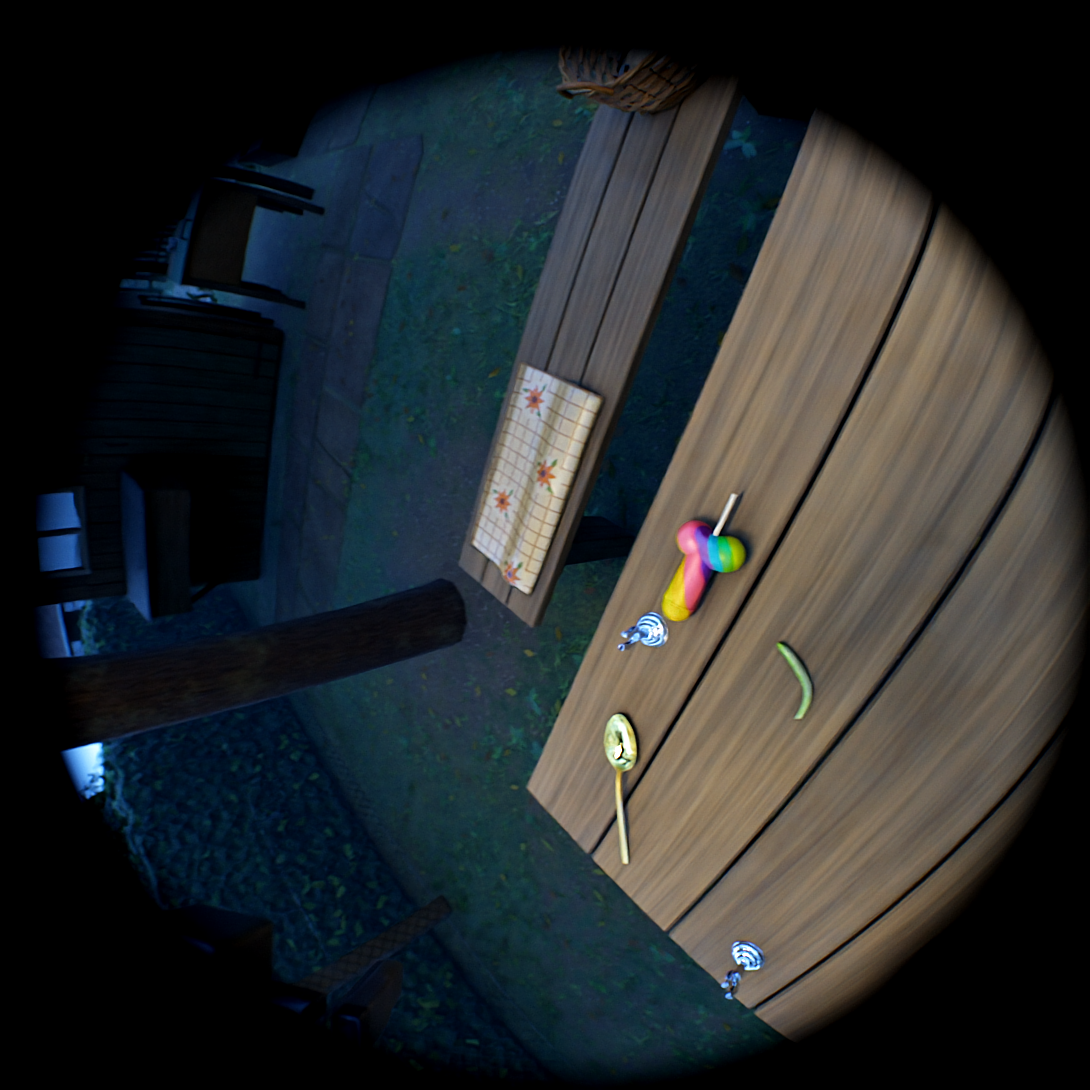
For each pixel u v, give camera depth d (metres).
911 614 0.343
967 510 0.311
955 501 0.315
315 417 2.706
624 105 0.660
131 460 2.638
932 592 0.332
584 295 0.860
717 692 0.458
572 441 0.885
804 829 0.411
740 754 0.448
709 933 0.487
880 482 0.348
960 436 0.308
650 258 0.764
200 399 2.769
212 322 2.597
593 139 0.801
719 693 0.457
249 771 2.912
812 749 0.402
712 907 0.483
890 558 0.349
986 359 0.288
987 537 0.305
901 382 0.329
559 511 0.942
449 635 1.910
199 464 2.972
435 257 1.827
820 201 0.343
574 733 0.590
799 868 0.416
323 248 2.498
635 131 0.744
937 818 0.336
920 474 0.329
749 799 0.446
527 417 0.983
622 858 0.555
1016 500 0.288
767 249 0.378
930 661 0.336
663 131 0.710
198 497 3.073
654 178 0.736
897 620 0.350
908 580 0.342
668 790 0.507
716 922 0.481
